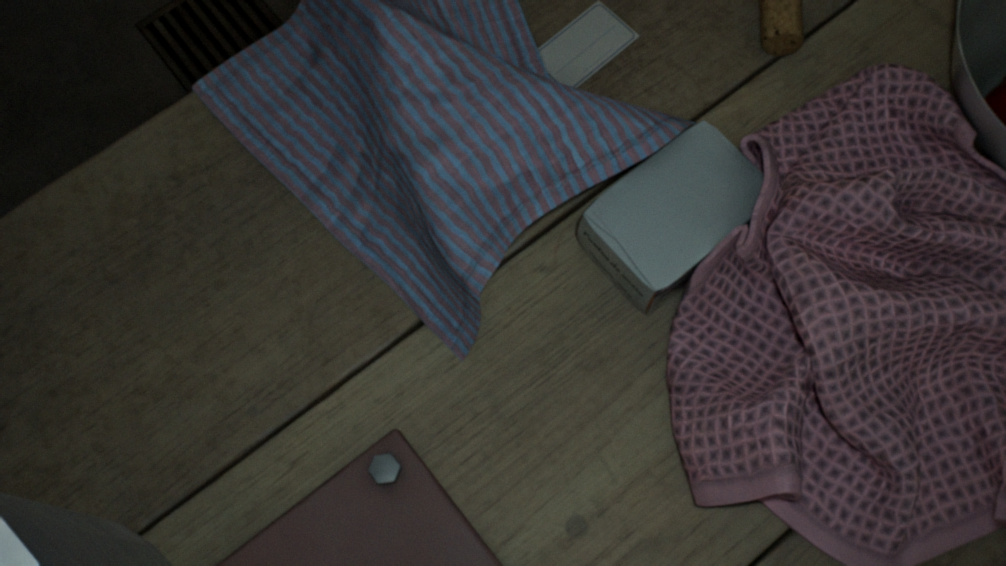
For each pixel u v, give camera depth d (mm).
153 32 1621
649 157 524
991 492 452
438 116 451
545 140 457
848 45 548
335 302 496
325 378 482
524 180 460
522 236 508
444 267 460
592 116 464
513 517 457
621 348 486
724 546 452
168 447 470
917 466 435
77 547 115
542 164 460
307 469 466
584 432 471
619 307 494
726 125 530
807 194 464
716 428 440
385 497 449
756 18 555
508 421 473
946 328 441
